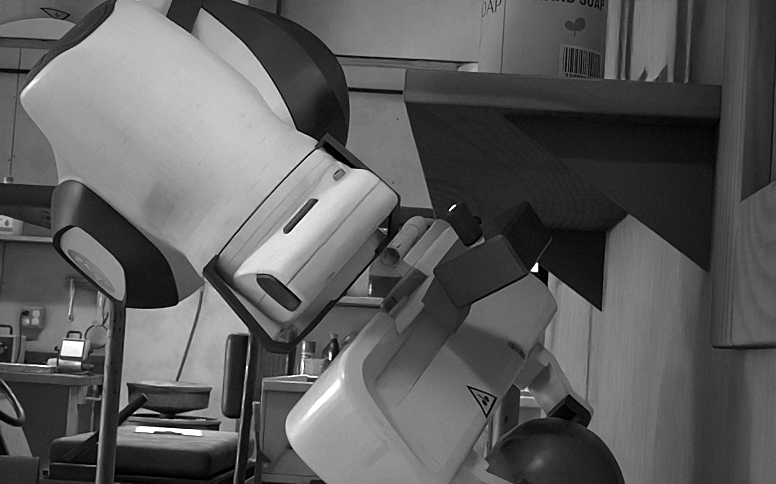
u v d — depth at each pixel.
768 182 0.647
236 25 0.865
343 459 0.698
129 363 7.500
